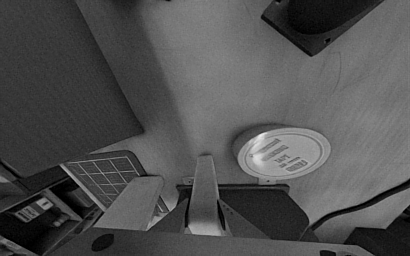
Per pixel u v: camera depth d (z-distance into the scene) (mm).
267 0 107
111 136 134
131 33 136
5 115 67
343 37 111
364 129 145
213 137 184
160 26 128
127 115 169
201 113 169
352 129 148
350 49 114
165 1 118
